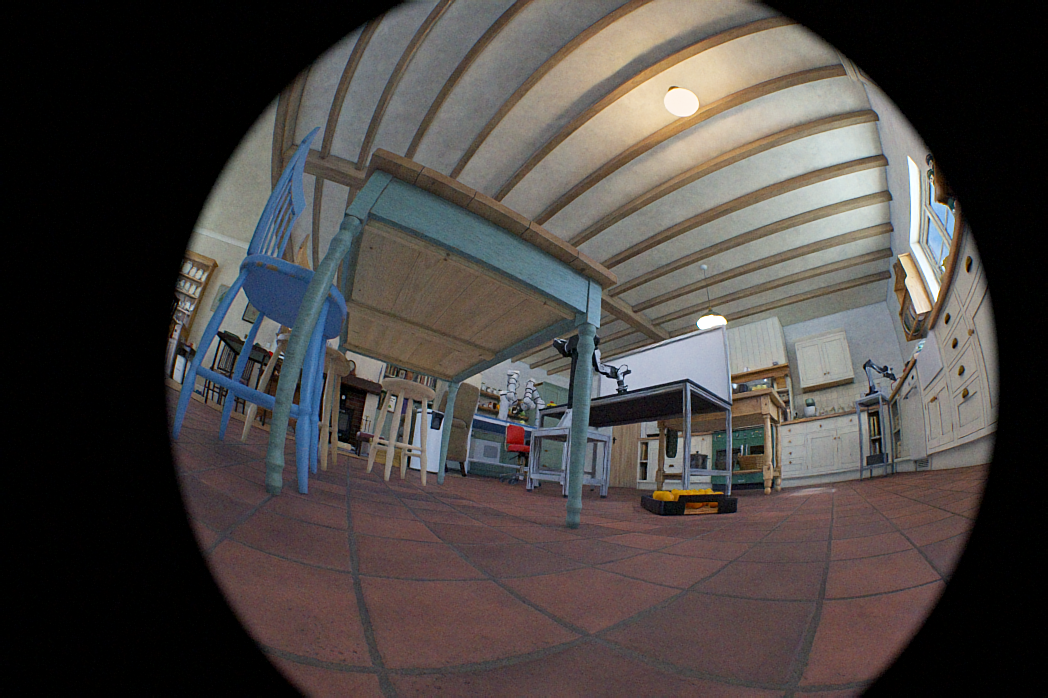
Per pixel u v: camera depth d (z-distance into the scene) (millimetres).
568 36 1018
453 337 1158
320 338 492
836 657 75
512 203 2734
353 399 4347
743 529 663
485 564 344
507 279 778
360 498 560
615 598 269
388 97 1220
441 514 651
